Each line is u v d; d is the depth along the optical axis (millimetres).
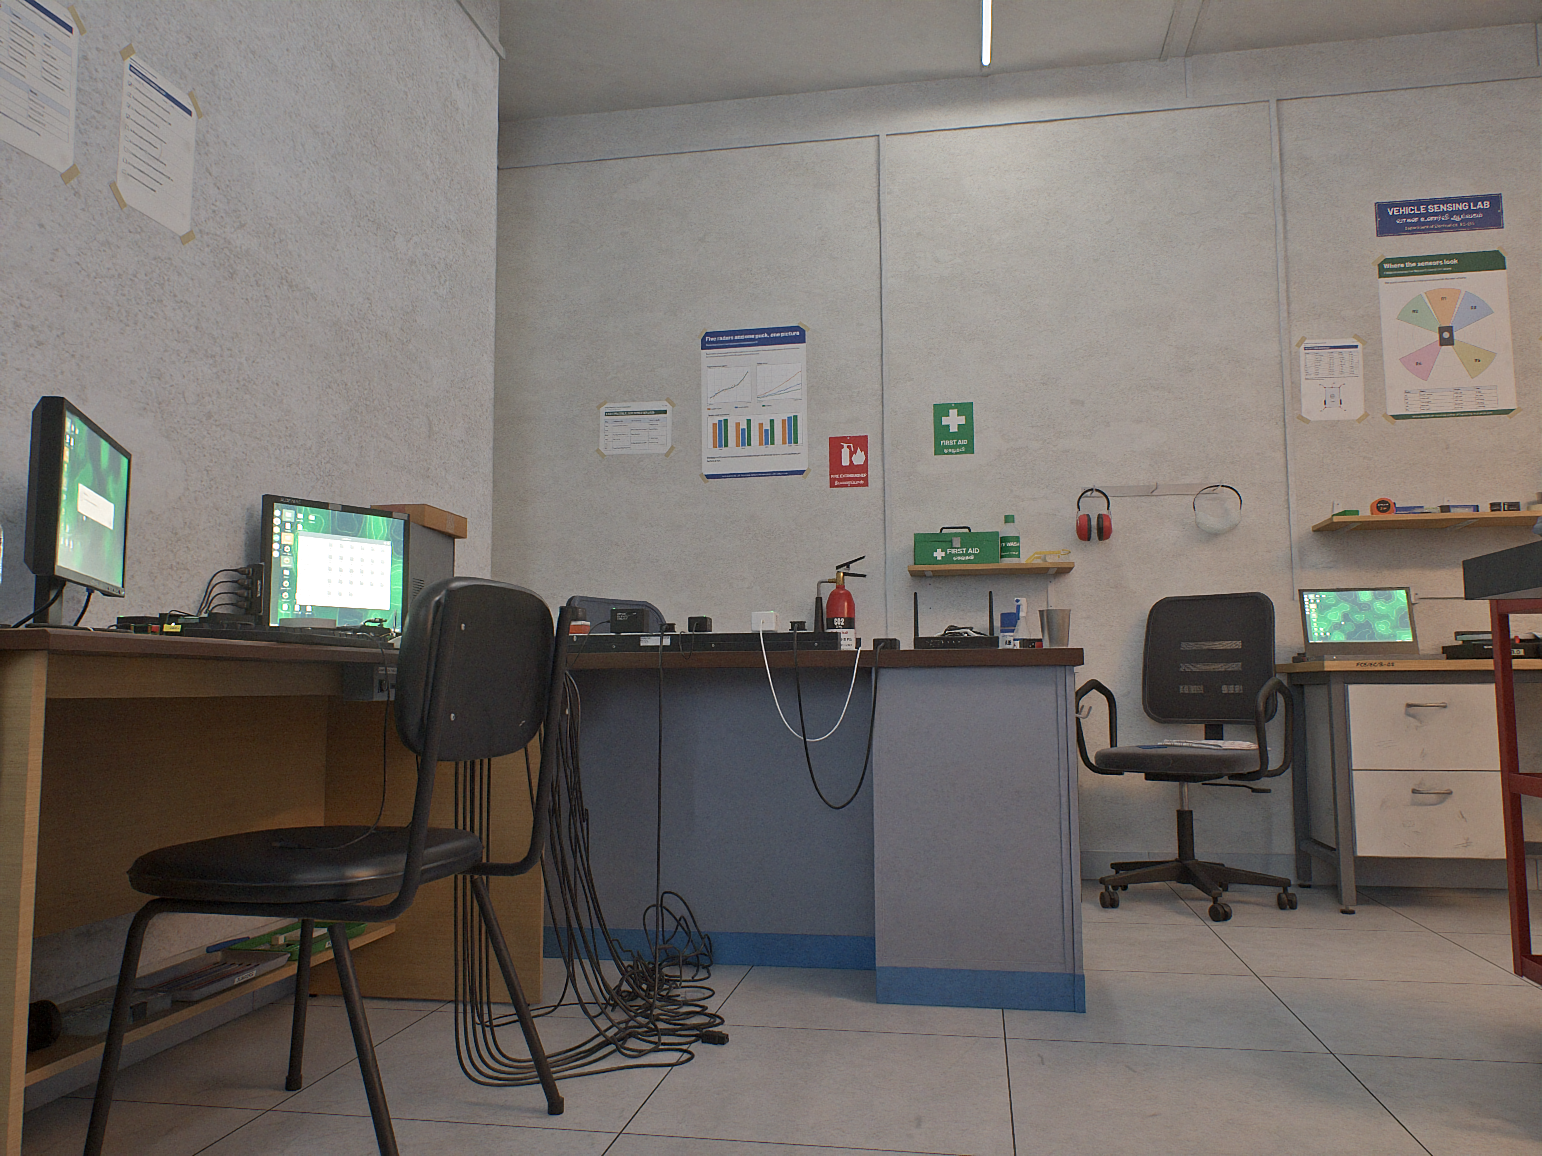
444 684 1566
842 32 4243
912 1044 2259
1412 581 4096
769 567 4512
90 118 2125
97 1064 2074
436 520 3105
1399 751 3522
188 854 1659
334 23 2962
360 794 2653
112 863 2009
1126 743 4216
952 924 2546
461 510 3637
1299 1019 2415
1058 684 2550
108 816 2002
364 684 1922
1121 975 2790
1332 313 4230
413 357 3344
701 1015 2467
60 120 2053
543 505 4702
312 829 1925
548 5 4066
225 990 2030
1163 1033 2323
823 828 2909
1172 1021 2405
